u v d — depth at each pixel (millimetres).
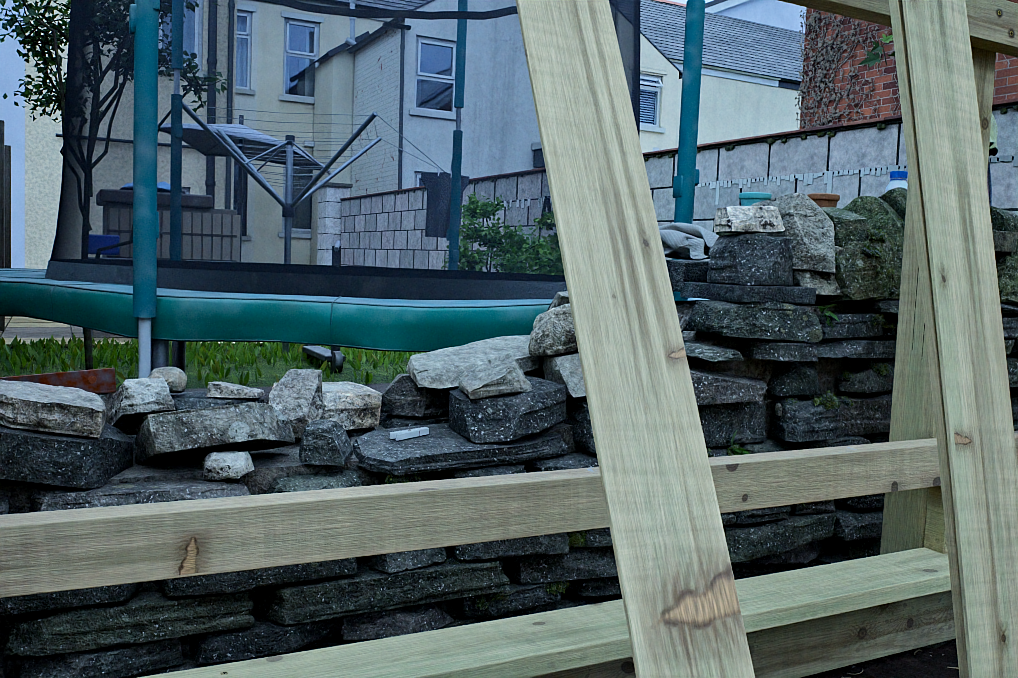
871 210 2005
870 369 1888
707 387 1644
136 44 1776
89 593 1205
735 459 1406
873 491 1531
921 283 1181
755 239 1750
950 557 1145
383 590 1395
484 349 1719
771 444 1794
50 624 1188
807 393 1806
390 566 1406
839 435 1870
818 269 1814
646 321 947
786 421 1766
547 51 1024
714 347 1699
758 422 1773
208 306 1839
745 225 1746
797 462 1441
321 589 1347
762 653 1445
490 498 1189
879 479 1535
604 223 970
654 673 815
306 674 1072
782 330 1723
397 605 1408
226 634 1303
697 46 2178
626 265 962
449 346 1919
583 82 1028
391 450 1435
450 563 1470
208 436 1303
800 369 1802
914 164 1189
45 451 1187
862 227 1901
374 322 1859
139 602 1250
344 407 1579
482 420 1503
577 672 1279
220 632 1308
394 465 1388
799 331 1739
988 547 1126
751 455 1442
